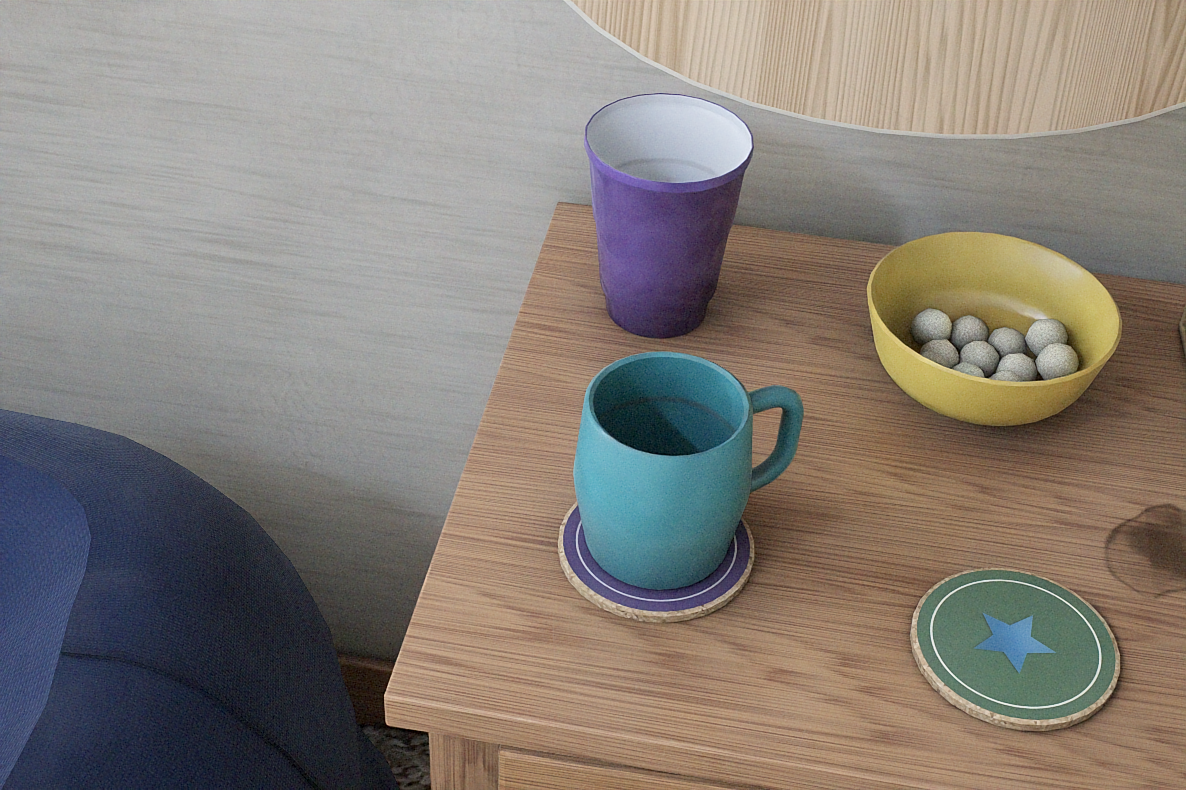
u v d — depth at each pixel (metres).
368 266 1.200
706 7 0.793
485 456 0.916
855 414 0.955
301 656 1.069
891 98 0.803
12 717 0.889
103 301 1.265
